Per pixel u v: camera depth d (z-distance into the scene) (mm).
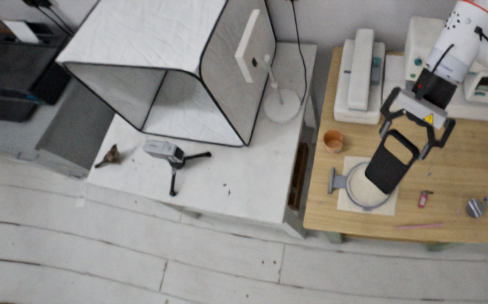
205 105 1072
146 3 756
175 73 1142
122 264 1442
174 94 1095
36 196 1609
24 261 1435
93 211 1575
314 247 1529
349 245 1533
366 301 1396
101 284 1388
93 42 686
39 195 1613
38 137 1072
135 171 950
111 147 915
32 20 1250
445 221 883
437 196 921
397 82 1018
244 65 746
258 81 1047
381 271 1467
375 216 895
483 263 1469
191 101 1080
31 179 1662
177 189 926
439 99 570
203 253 1495
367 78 964
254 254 1503
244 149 996
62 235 1502
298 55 1180
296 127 1035
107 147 991
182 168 960
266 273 1458
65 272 1411
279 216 894
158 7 746
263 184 940
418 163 973
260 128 1033
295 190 1440
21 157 1333
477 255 1491
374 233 871
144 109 1030
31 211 1565
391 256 1507
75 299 1351
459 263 1475
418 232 870
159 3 754
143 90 1013
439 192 927
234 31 814
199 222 1575
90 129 1332
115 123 1039
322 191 932
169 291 1389
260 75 1060
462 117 1035
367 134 1022
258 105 1064
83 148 1294
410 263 1484
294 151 994
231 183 940
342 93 1002
